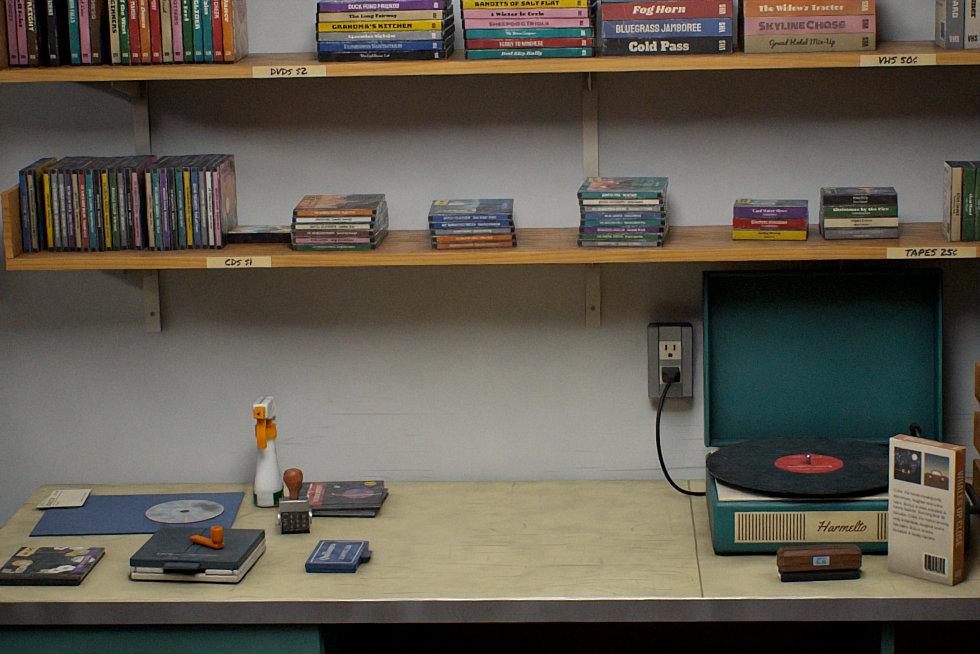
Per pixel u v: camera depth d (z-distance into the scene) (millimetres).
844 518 3051
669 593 2930
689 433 3456
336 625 3121
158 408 3493
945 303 3390
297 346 3459
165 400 3490
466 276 3421
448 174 3387
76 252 3268
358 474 3499
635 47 3157
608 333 3428
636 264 3402
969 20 3131
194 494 3430
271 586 2997
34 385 3496
